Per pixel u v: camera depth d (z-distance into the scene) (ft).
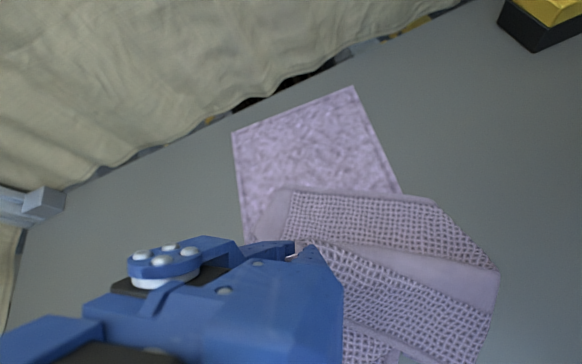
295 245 0.479
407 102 1.044
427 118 0.991
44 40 0.849
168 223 1.164
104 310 0.214
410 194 0.896
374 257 0.569
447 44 1.098
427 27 1.167
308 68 1.257
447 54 1.078
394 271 0.580
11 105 1.008
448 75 1.038
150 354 0.165
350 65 1.215
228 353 0.164
